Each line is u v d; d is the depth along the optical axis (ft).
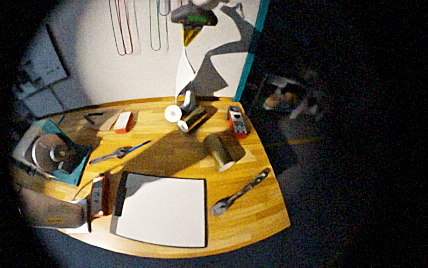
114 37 1.000
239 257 2.137
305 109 7.385
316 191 3.472
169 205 0.958
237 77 1.872
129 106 1.899
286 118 7.004
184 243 0.731
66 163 0.825
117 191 0.912
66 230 0.449
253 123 6.126
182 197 1.028
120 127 1.413
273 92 7.214
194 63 1.608
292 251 1.989
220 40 1.329
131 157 1.252
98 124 1.519
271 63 4.016
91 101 1.714
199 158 1.356
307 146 5.384
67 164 0.839
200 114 1.601
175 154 1.359
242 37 1.284
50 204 0.330
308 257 1.644
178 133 1.577
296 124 6.724
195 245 0.727
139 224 0.782
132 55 1.306
